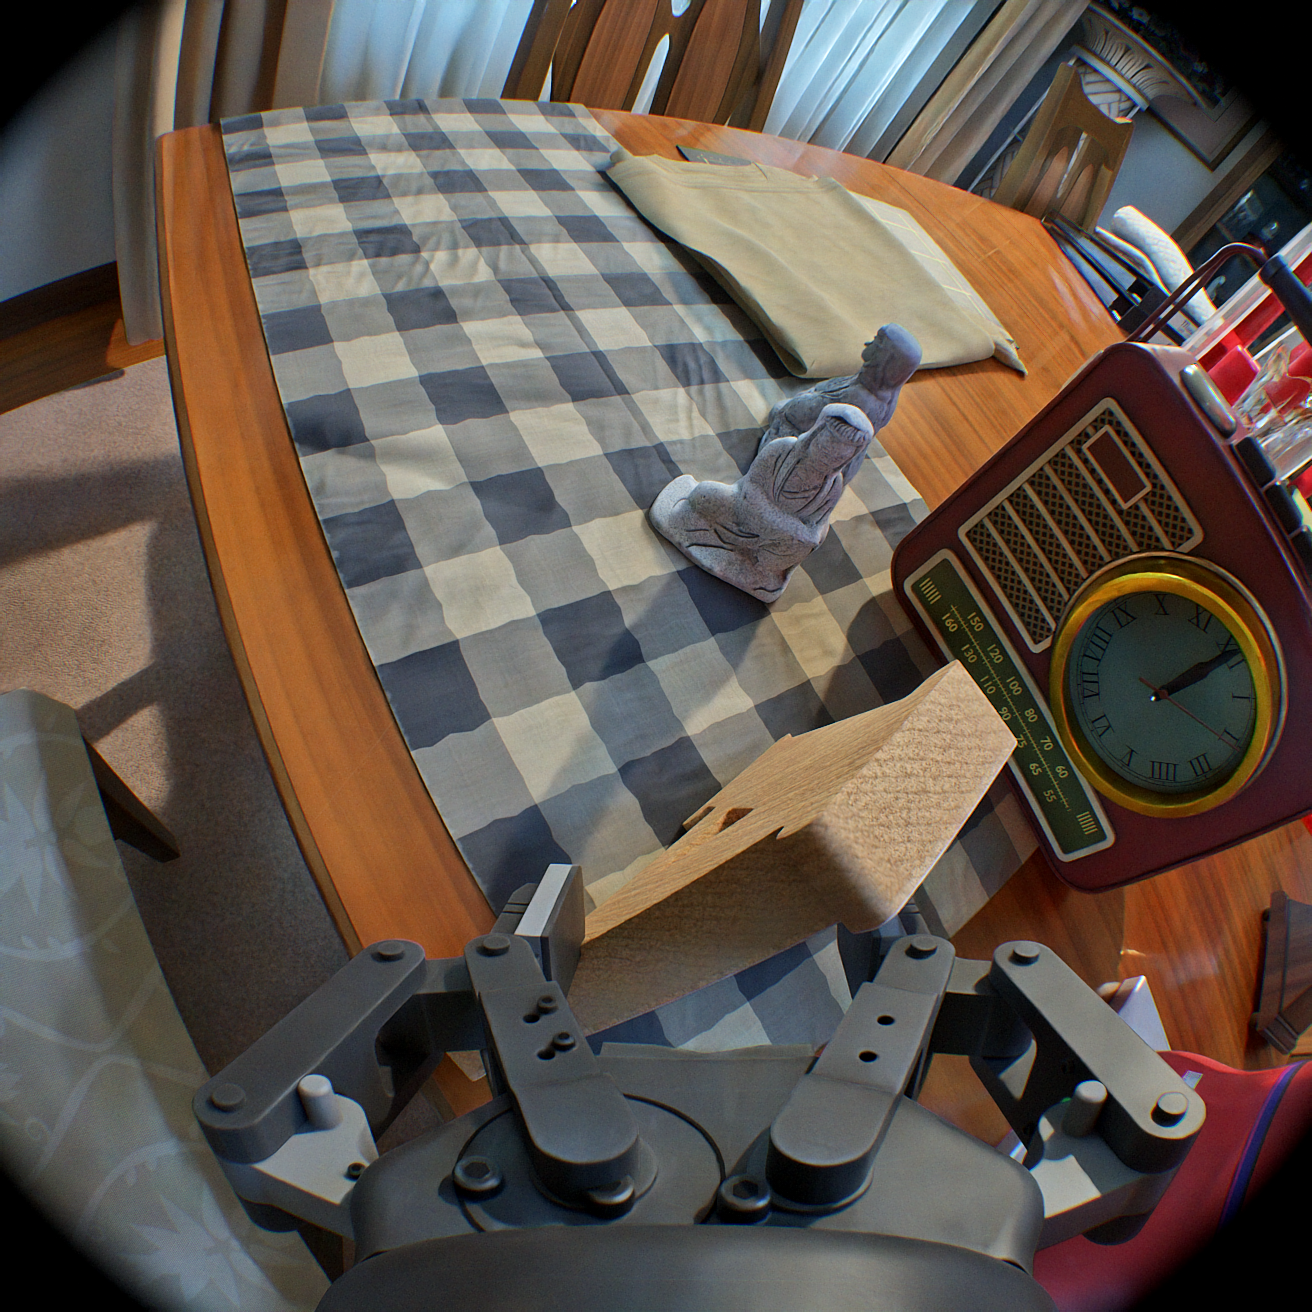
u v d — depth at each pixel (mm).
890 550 383
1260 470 203
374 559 272
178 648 907
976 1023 108
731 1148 75
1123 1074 72
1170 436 220
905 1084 79
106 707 827
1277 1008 329
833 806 117
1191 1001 336
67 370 1007
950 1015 110
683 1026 236
